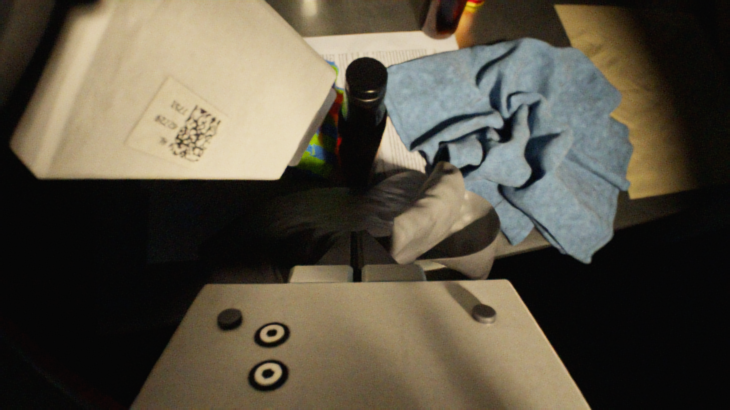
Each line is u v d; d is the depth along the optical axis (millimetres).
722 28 566
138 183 422
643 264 1325
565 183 401
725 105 518
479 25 522
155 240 404
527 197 388
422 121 462
